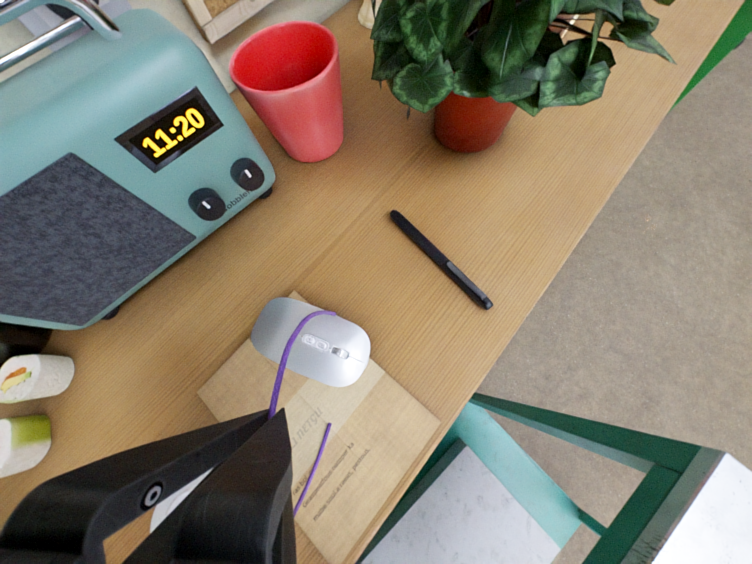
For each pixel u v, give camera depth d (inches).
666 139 52.16
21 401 9.89
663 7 13.88
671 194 47.95
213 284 10.80
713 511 6.68
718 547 6.44
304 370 8.23
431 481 29.15
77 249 7.75
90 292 8.85
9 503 8.69
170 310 10.58
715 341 39.02
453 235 10.45
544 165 11.16
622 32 6.99
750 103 53.11
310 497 7.76
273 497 2.23
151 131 7.14
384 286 10.00
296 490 7.86
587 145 11.30
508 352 41.46
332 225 11.20
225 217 10.72
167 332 10.26
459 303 9.48
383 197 11.44
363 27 15.98
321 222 11.32
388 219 11.02
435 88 7.10
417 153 12.10
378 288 10.00
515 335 42.24
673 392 37.35
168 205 8.79
